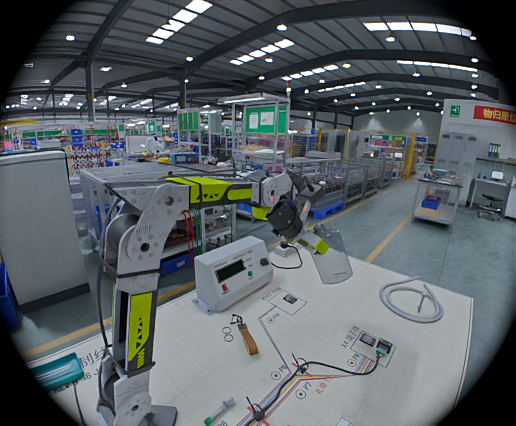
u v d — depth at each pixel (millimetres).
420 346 606
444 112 5633
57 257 1814
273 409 456
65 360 508
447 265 2741
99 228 2509
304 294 839
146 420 347
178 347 600
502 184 4647
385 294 842
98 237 2466
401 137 8915
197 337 637
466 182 5291
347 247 3200
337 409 453
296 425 423
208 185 339
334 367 551
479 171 5355
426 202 4603
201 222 2332
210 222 2973
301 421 431
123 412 308
